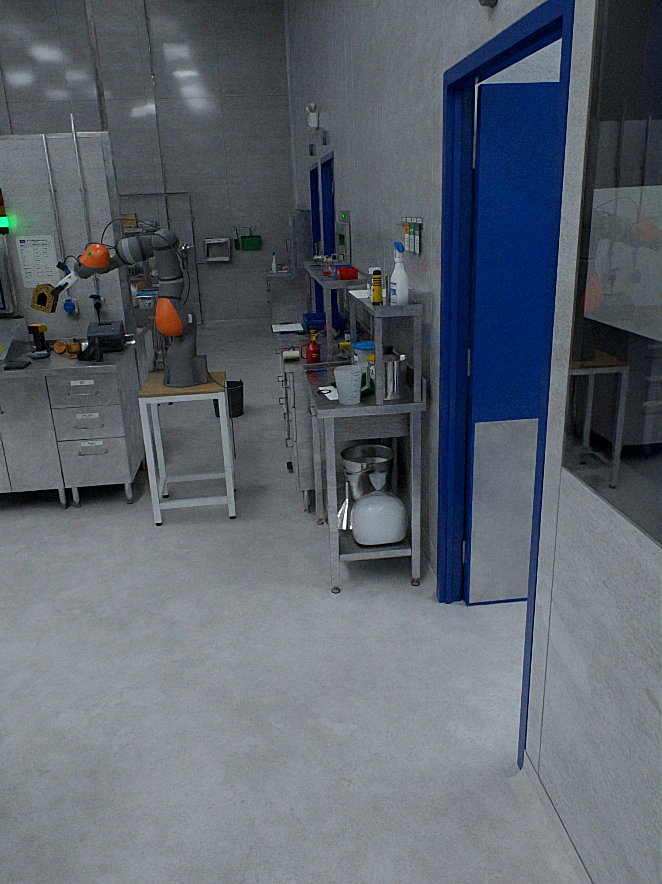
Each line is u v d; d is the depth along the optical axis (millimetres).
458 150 2480
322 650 2797
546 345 1740
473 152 2613
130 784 2179
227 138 9852
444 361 2739
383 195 3704
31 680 2688
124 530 3930
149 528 3942
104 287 4487
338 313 5071
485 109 2411
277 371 7594
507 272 2601
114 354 4228
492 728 2347
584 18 1437
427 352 2984
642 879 1454
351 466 3575
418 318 2835
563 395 1667
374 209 3998
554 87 2413
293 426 3870
